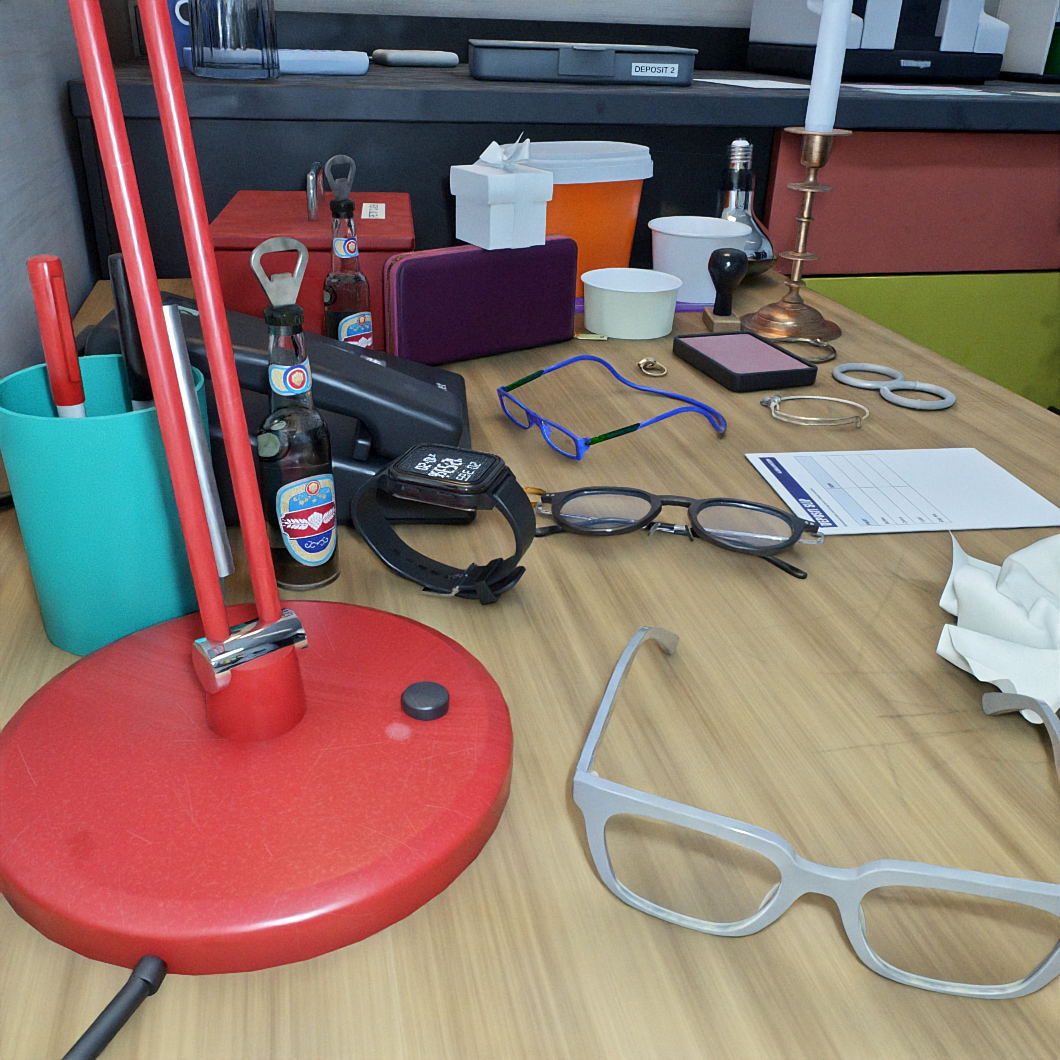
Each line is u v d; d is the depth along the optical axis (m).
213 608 0.305
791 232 1.092
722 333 0.789
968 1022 0.259
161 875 0.271
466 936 0.279
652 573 0.467
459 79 1.072
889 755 0.354
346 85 0.918
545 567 0.468
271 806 0.293
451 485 0.406
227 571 0.316
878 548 0.497
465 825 0.296
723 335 0.787
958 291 1.173
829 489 0.554
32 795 0.296
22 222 0.717
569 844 0.311
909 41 1.324
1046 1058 0.251
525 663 0.398
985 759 0.354
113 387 0.415
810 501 0.539
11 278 0.677
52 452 0.350
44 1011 0.254
